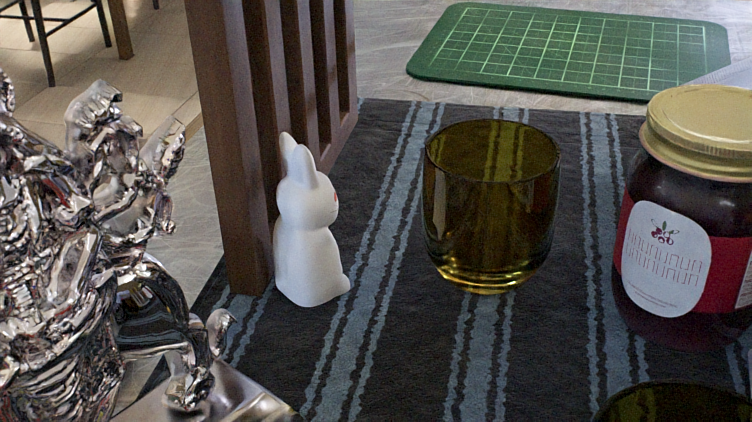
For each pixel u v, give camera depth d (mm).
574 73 747
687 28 839
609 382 414
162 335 330
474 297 474
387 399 407
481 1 935
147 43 3606
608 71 750
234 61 401
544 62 771
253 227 452
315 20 545
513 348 437
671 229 384
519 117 672
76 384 296
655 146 383
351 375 422
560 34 832
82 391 300
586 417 394
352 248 519
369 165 609
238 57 405
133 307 312
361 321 458
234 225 451
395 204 562
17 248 262
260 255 469
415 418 396
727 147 355
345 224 542
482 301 471
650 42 808
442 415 397
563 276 489
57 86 3225
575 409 399
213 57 395
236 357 435
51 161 261
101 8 3471
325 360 432
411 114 680
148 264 316
